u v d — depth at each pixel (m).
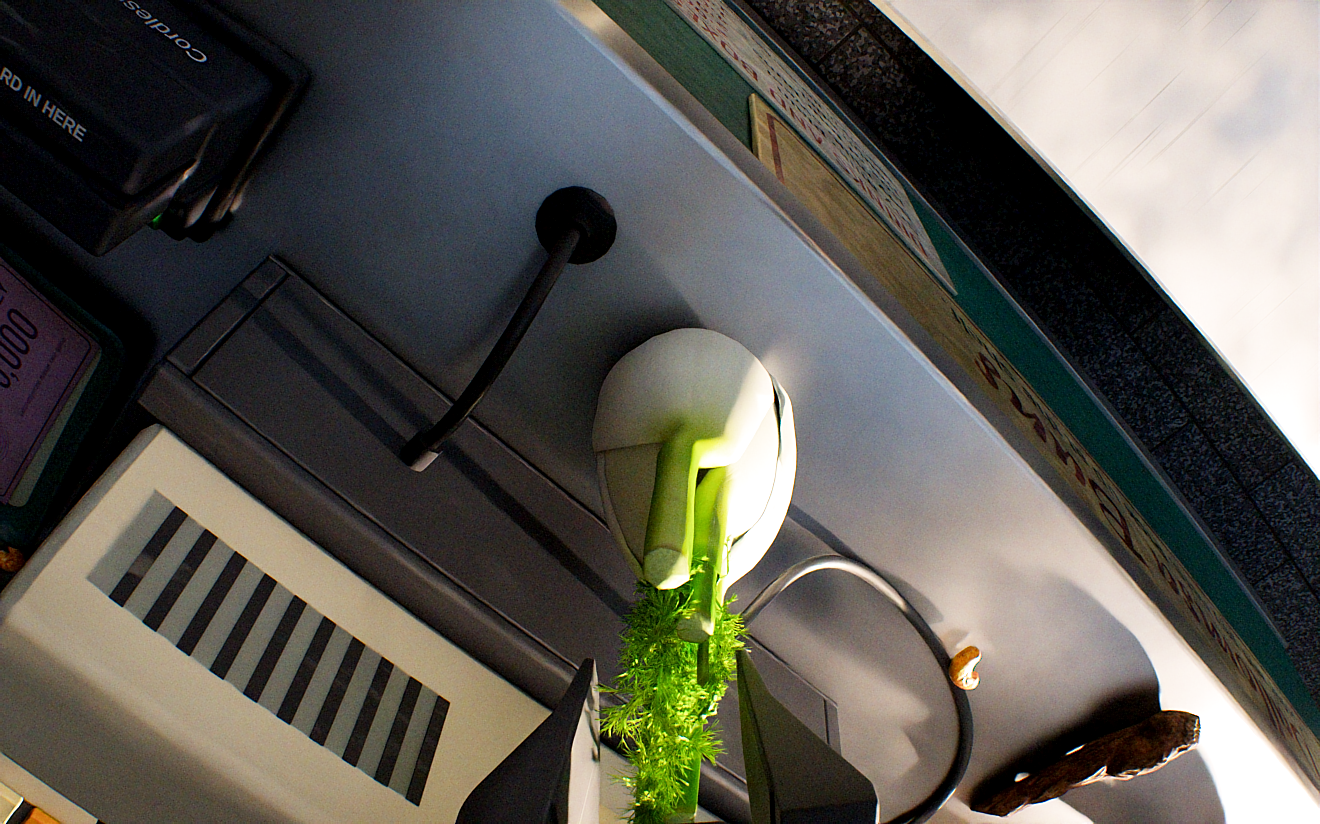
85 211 0.269
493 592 0.358
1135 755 0.481
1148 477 1.161
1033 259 1.301
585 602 0.395
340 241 0.389
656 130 0.359
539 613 0.370
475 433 0.415
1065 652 0.477
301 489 0.322
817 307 0.391
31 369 0.426
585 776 0.236
